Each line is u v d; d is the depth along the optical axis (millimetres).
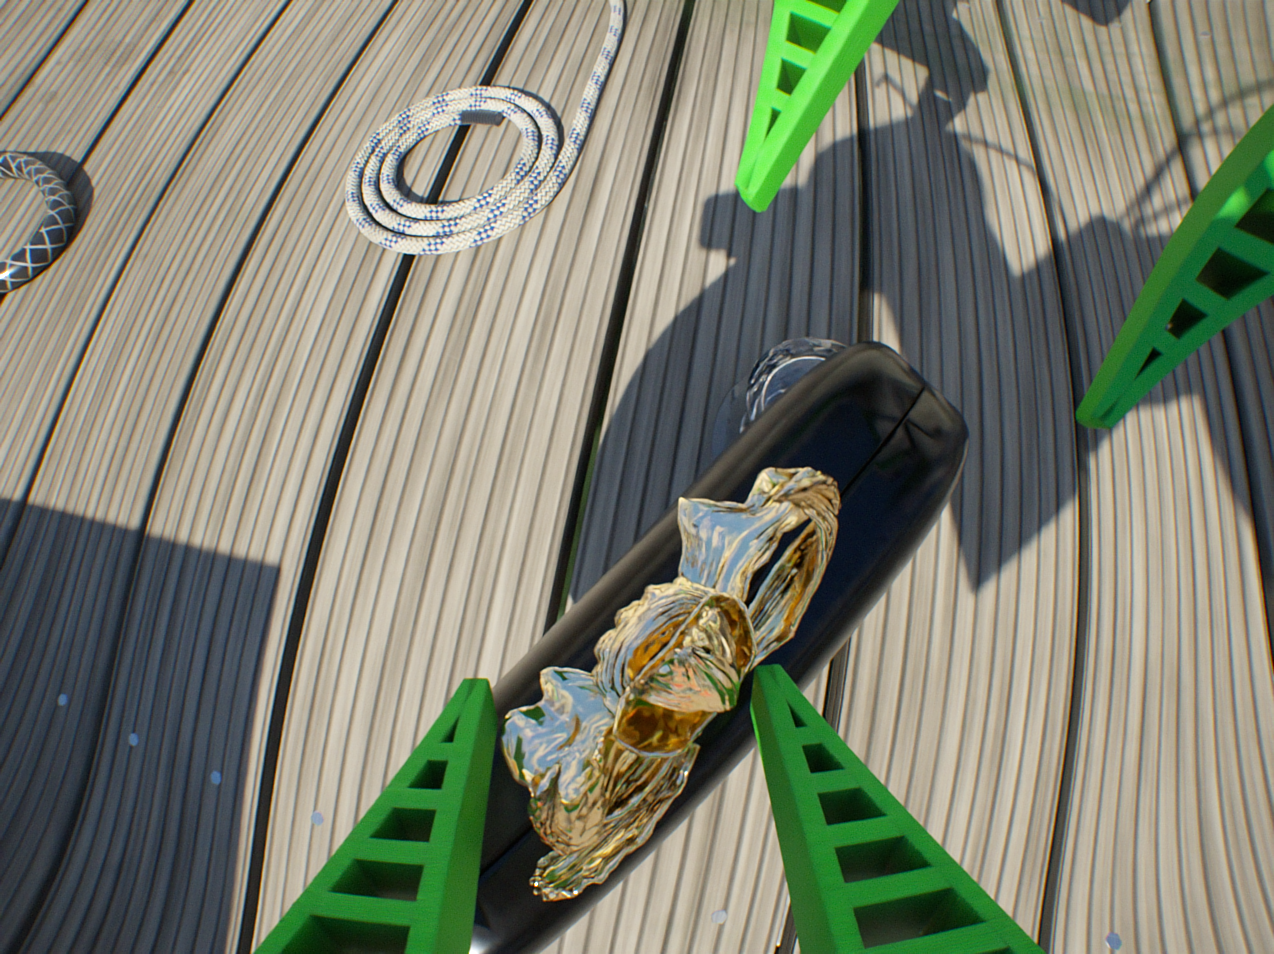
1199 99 367
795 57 93
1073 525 285
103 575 312
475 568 300
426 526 307
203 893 257
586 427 319
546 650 120
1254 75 370
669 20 409
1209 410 296
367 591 300
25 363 366
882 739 265
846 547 118
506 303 340
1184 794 240
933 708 267
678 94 382
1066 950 226
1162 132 359
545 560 299
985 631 275
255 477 322
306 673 290
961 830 249
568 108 383
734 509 115
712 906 249
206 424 334
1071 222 338
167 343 356
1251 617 261
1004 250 334
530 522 304
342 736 280
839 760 82
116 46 476
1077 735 257
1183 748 246
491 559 300
